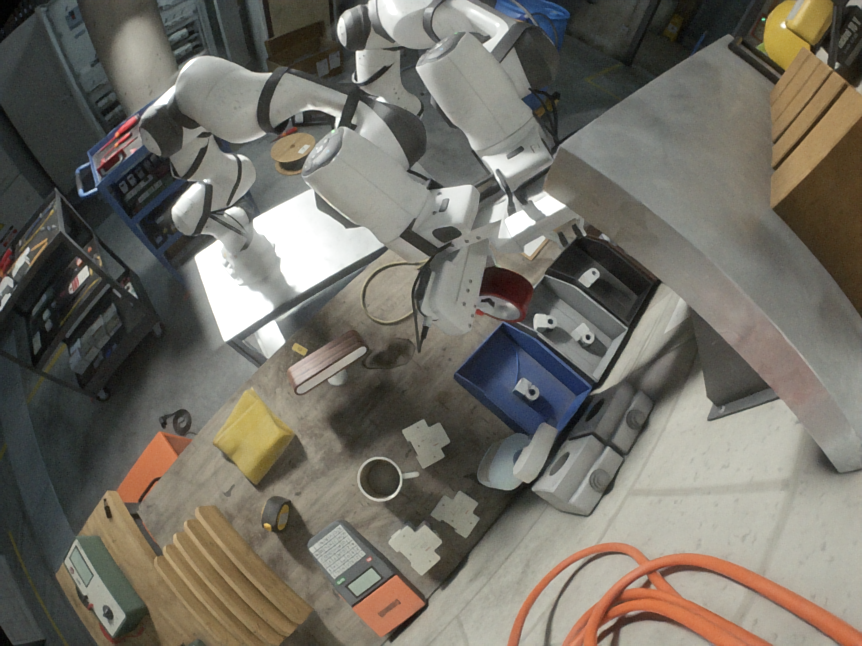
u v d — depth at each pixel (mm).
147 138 364
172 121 363
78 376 1051
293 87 373
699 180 128
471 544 625
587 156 119
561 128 2483
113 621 315
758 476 173
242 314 938
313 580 547
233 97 343
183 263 1393
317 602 529
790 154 143
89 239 996
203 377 1395
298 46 2230
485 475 591
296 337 743
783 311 106
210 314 1520
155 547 539
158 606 427
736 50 307
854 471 99
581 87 2880
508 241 359
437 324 457
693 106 166
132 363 1336
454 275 455
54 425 1063
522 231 339
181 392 1344
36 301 816
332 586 549
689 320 498
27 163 918
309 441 661
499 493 674
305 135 1938
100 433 1150
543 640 227
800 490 130
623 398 425
